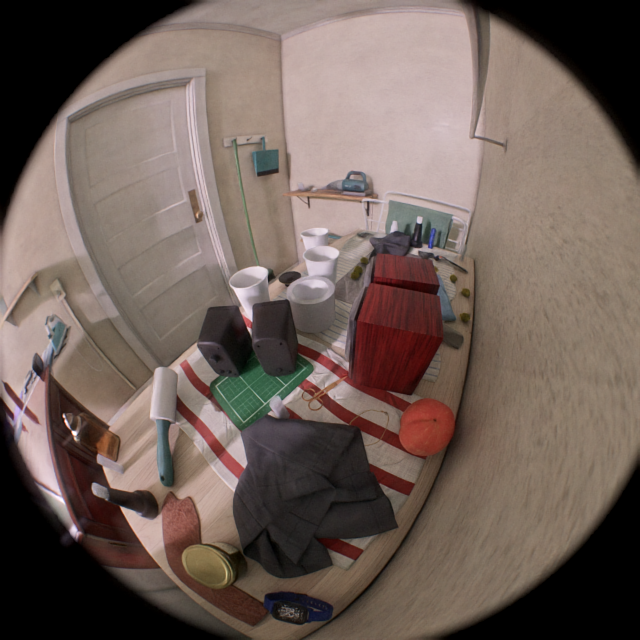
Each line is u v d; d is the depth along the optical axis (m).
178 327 1.367
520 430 0.108
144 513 0.121
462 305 0.505
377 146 1.140
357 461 0.249
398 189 1.277
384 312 0.257
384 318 0.249
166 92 0.460
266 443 0.256
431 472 0.227
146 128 0.544
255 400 0.330
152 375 1.155
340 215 1.671
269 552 0.133
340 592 0.091
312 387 0.353
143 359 1.055
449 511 0.129
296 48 0.694
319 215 1.781
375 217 1.516
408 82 0.696
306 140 1.349
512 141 0.243
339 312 0.498
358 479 0.226
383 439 0.277
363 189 1.263
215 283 1.565
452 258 0.713
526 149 0.174
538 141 0.120
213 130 0.891
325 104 1.059
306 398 0.337
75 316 0.549
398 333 0.241
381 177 1.284
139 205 0.799
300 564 0.124
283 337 0.301
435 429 0.215
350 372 0.342
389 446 0.267
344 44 0.589
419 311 0.256
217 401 0.326
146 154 0.660
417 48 0.444
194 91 0.572
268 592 0.083
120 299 0.882
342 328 0.458
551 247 0.132
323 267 0.473
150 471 0.199
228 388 0.345
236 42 0.433
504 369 0.195
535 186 0.165
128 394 0.969
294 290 0.446
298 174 1.608
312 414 0.315
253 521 0.163
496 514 0.067
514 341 0.193
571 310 0.089
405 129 0.961
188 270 1.306
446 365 0.370
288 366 0.343
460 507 0.118
